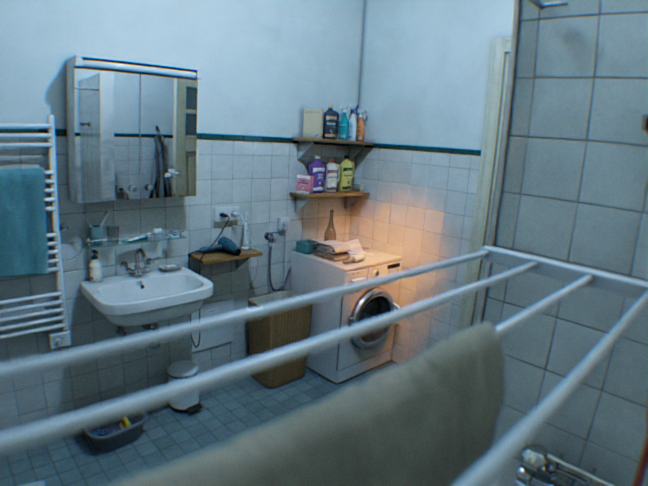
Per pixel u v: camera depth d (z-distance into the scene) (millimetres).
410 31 3007
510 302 1217
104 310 2024
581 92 1009
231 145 2769
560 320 1116
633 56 907
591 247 1039
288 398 2886
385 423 254
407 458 261
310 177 3043
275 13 2766
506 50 2513
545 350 1154
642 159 928
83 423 226
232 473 191
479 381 322
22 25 1853
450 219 2971
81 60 1902
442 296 461
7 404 2149
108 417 235
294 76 2979
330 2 3043
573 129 1036
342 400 247
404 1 3006
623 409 1010
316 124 3040
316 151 3254
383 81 3239
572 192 1059
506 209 1195
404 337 3378
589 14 962
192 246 2734
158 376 2754
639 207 946
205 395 2853
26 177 1936
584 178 1032
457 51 2769
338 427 233
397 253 3338
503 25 2517
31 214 1984
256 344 2994
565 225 1081
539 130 1100
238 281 3027
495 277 543
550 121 1076
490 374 335
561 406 1131
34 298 2084
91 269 2271
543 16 1045
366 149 3440
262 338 2927
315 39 3028
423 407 277
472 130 2772
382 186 3369
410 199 3193
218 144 2706
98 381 2487
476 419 325
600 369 1048
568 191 1066
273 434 215
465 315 2951
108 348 310
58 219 2104
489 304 1266
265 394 2916
